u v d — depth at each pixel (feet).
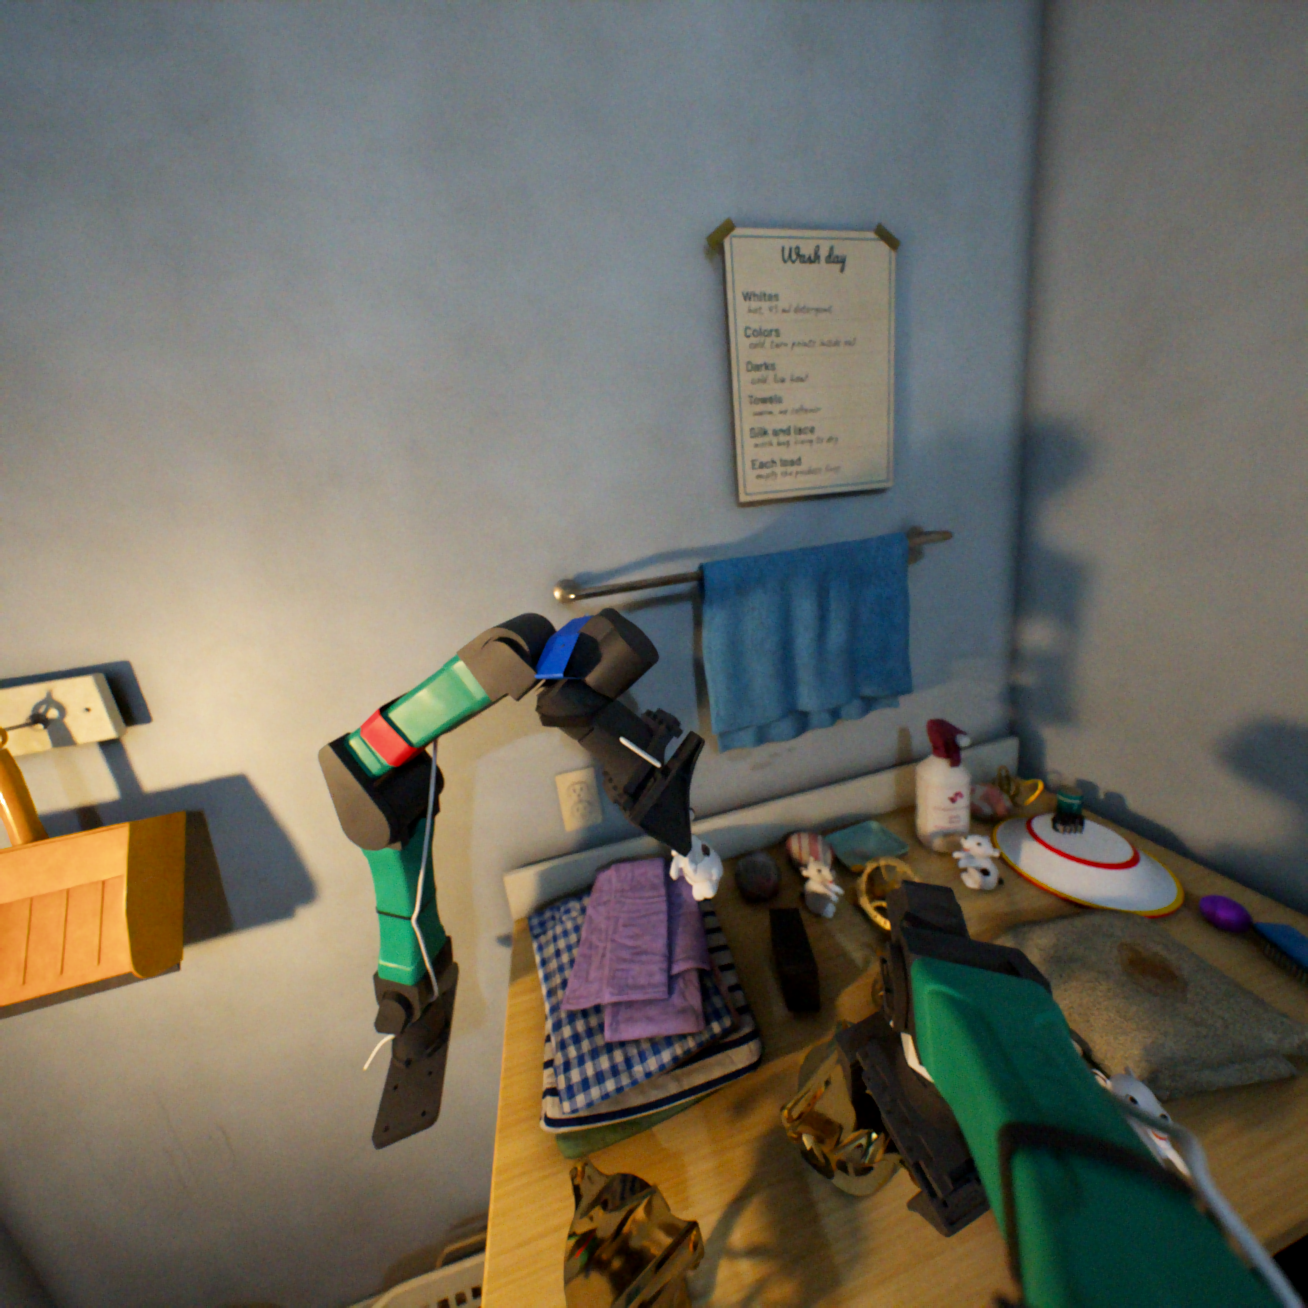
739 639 2.169
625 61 1.942
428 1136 2.724
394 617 2.148
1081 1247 0.367
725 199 2.130
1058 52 2.266
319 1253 2.707
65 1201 2.316
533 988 2.058
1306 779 1.890
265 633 2.042
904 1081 1.087
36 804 1.969
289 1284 2.701
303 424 1.928
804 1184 1.342
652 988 1.647
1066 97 2.266
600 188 2.009
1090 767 2.688
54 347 1.711
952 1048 0.670
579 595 1.987
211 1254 2.552
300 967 2.360
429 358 1.985
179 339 1.787
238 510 1.934
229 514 1.929
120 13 1.589
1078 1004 1.592
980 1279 1.140
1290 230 1.698
